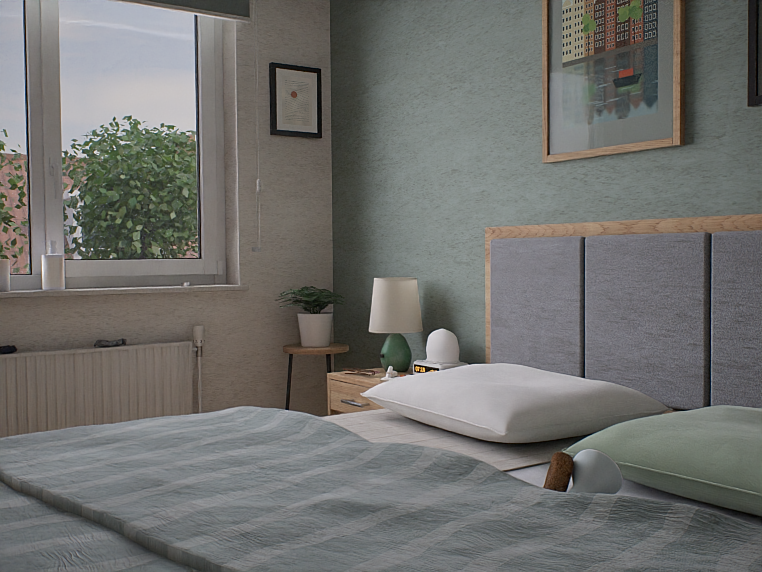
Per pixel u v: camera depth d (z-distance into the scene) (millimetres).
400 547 1194
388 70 3327
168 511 1356
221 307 3440
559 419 1953
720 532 1211
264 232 3539
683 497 1578
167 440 1882
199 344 3304
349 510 1352
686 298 2149
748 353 2010
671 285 2186
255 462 1674
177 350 3242
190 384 3266
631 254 2290
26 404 2939
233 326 3471
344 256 3643
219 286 3395
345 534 1252
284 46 3568
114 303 3197
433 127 3097
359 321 3558
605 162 2430
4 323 2982
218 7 3339
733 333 2042
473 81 2903
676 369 2181
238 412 2178
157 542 1231
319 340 3390
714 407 1776
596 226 2429
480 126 2879
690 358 2145
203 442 1859
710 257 2103
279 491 1466
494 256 2752
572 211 2541
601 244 2377
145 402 3176
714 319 2084
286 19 3570
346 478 1541
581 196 2510
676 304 2175
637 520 1275
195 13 3286
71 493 1466
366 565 1126
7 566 1180
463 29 2939
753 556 1144
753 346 1999
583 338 2454
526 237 2669
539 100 2643
